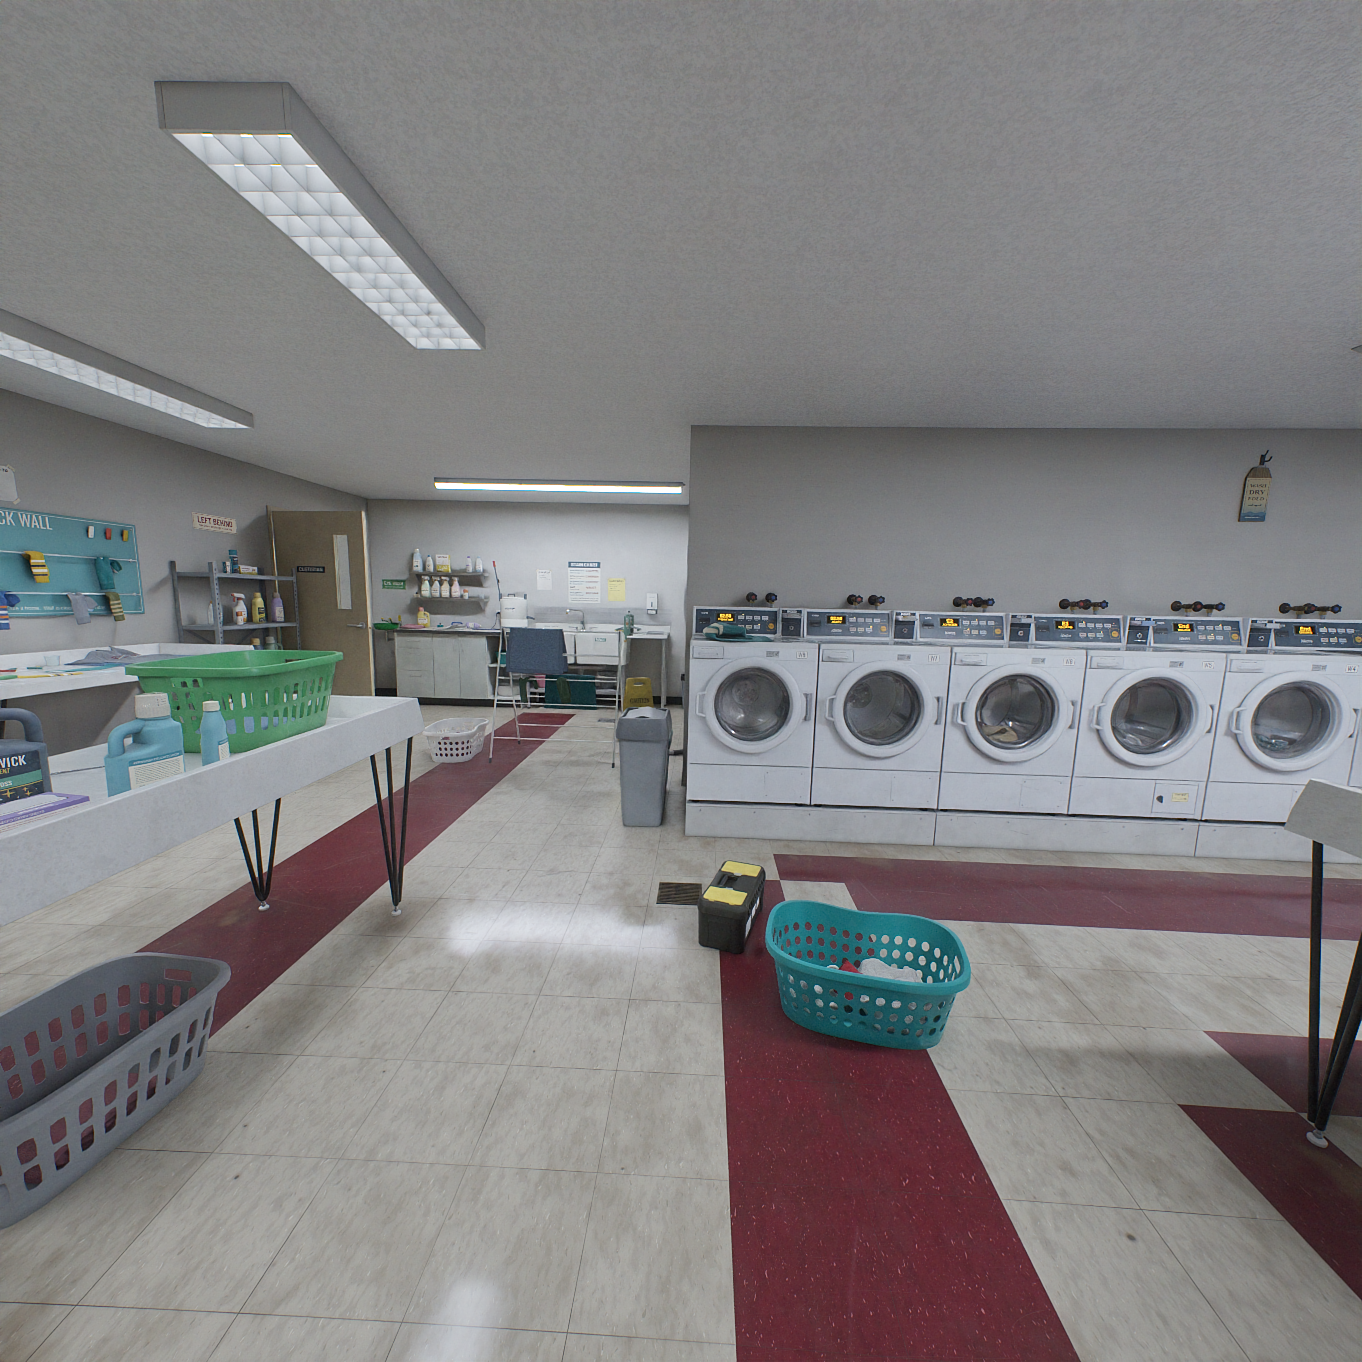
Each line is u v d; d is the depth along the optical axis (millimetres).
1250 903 2790
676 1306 1152
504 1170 1411
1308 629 3643
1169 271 2066
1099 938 2457
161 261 2152
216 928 2386
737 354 2809
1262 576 3945
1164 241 1899
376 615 7634
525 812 3717
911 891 2812
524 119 1464
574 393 3397
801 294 2252
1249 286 2156
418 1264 1214
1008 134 1481
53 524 3889
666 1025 1894
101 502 4205
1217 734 3180
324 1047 1777
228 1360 1065
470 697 7125
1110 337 2568
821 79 1335
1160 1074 1753
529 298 2330
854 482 3965
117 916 2462
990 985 2134
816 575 4063
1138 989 2137
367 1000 1982
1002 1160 1468
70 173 1715
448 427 4156
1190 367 2874
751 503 4012
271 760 1634
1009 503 3944
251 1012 1919
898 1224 1311
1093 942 2427
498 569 7483
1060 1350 1104
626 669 7419
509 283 2223
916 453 3923
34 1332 1104
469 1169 1412
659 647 7540
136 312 2557
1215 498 3888
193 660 2070
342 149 1580
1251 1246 1294
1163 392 3207
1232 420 3663
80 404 3885
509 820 3579
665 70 1321
